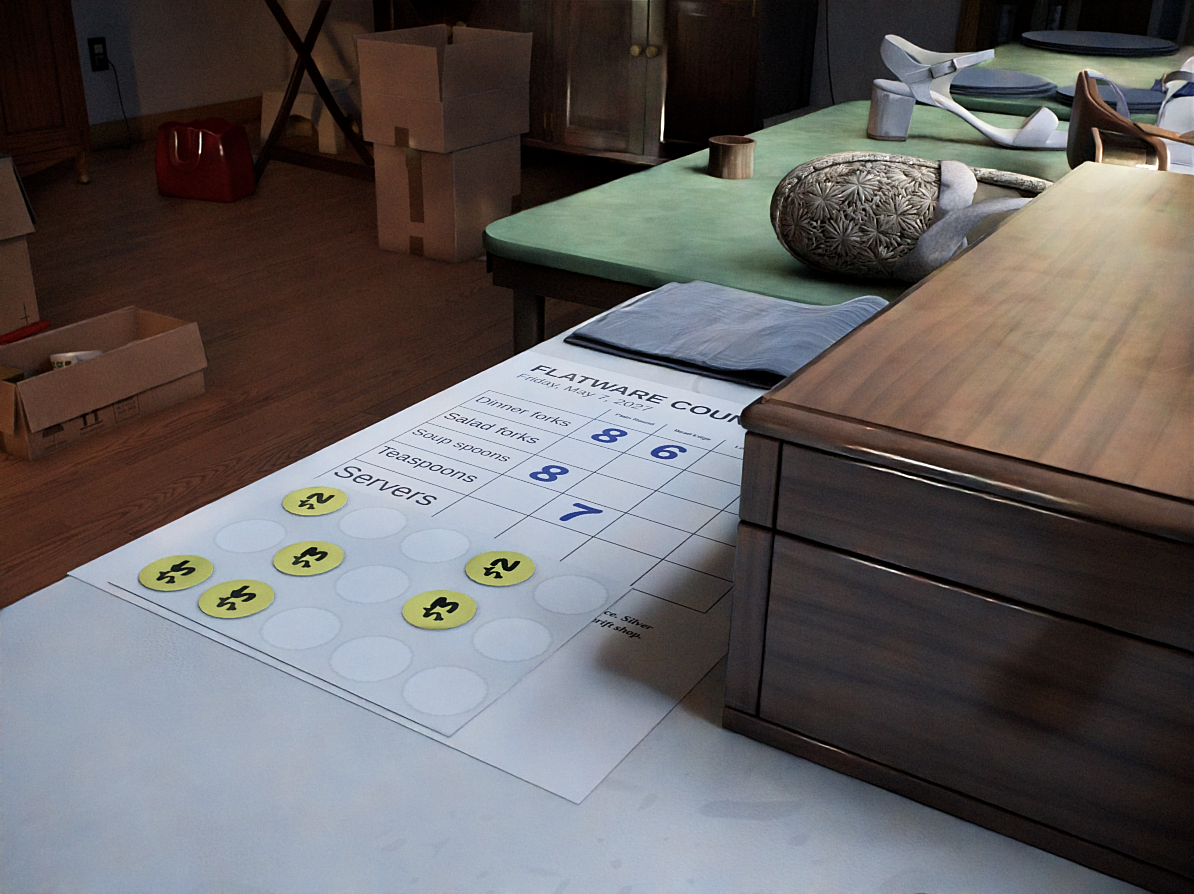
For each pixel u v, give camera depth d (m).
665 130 3.967
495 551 0.460
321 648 0.402
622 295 0.928
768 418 0.323
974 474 0.298
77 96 3.988
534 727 0.368
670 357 0.639
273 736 0.362
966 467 0.299
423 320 2.953
